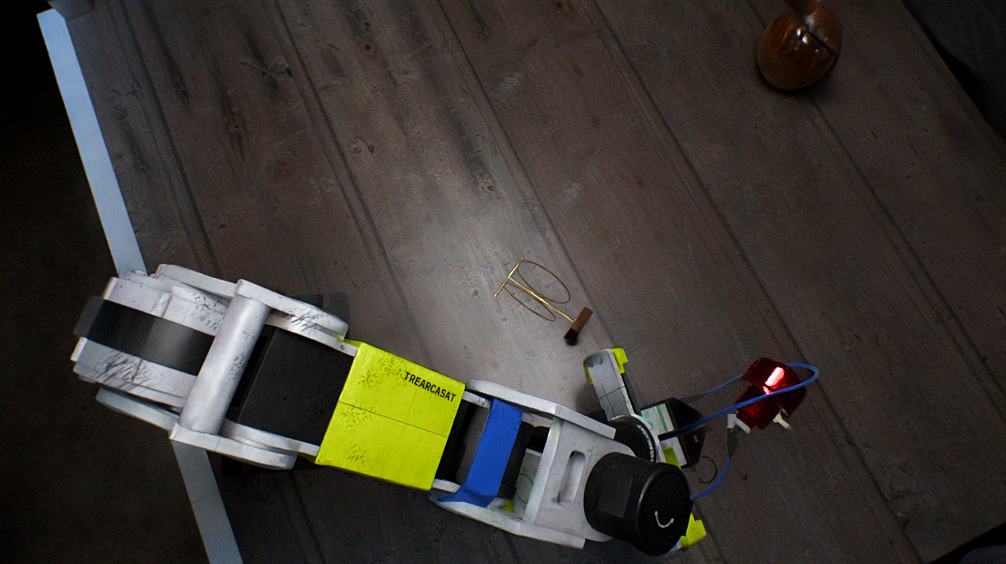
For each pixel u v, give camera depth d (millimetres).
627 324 696
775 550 638
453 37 788
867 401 675
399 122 758
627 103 764
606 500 401
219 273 711
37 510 1505
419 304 702
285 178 740
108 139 753
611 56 781
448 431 388
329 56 781
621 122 758
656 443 512
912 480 655
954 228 724
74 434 1550
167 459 1535
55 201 1704
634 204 732
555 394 677
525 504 457
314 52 783
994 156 747
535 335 693
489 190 736
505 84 771
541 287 707
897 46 784
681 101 765
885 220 727
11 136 1752
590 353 688
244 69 777
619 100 765
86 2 783
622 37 787
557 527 411
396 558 637
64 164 1731
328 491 653
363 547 639
